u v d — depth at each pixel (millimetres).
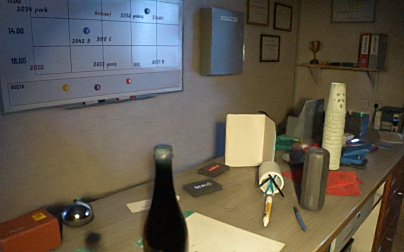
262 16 2922
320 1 3236
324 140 1232
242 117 1204
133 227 811
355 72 3132
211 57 2361
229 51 2500
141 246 731
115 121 1987
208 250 723
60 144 1743
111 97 1921
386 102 2978
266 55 3084
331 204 947
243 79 2890
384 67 2933
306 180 887
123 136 2052
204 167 1200
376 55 2704
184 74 2348
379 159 1348
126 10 1880
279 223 842
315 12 3296
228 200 972
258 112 3170
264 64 3098
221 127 2780
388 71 2915
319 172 863
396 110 2681
